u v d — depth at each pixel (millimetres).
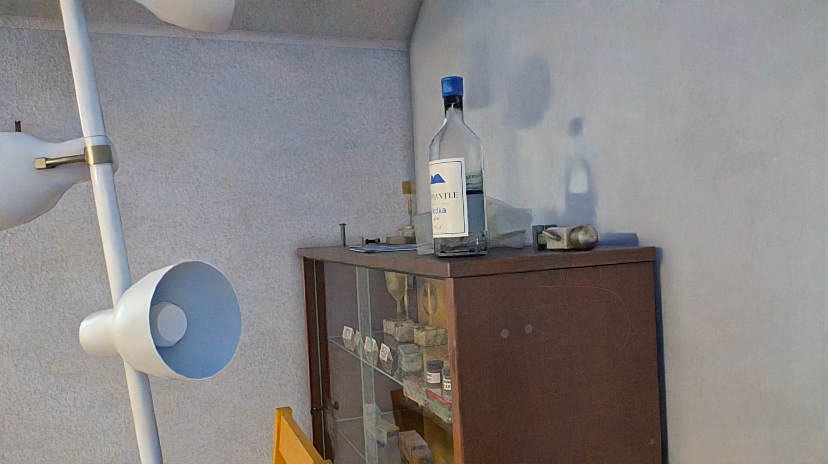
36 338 1570
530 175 1348
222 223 1735
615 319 969
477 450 881
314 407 1788
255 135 1769
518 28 1362
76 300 1603
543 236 1043
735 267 879
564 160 1233
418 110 1898
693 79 930
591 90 1147
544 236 1040
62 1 766
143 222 1661
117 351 716
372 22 1838
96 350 726
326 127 1844
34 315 1568
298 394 1811
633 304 982
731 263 885
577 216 1205
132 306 645
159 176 1676
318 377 1792
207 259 1720
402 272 1072
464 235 926
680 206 966
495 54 1458
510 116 1411
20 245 1558
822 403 772
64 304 1593
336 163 1855
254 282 1766
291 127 1806
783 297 813
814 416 783
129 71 1650
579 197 1196
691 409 967
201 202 1715
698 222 935
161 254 1677
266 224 1779
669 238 990
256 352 1768
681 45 947
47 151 801
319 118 1836
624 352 975
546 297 923
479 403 882
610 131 1105
